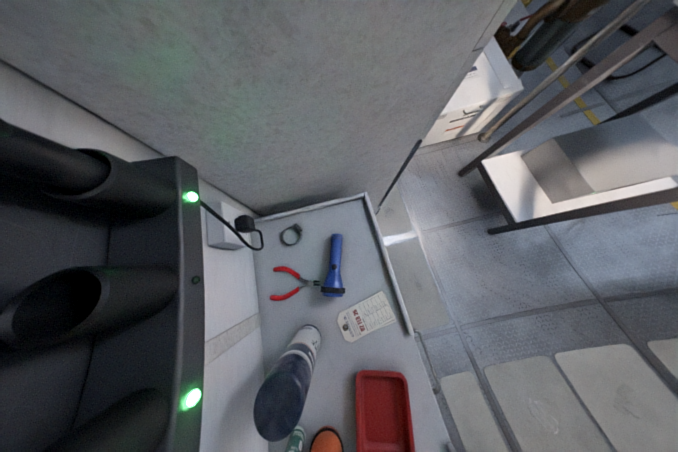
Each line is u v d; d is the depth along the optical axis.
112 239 0.189
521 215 1.188
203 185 0.360
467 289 1.293
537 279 1.311
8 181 0.154
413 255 1.356
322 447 0.351
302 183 0.461
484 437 1.099
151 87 0.205
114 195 0.160
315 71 0.221
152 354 0.163
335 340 0.425
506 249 1.366
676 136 1.577
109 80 0.196
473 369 1.175
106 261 0.185
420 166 1.559
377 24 0.198
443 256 1.355
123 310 0.142
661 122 1.611
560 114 1.662
